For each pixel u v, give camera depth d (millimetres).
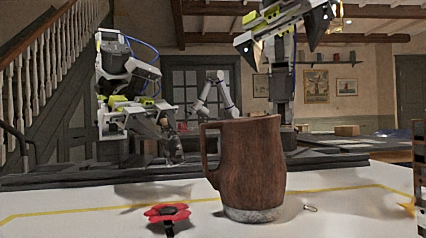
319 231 355
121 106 473
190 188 599
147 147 4603
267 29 445
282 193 399
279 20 427
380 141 2040
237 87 5581
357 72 5953
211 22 4343
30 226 411
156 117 532
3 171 1773
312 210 433
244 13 3600
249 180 377
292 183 609
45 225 413
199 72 5616
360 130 5944
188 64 5543
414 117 5564
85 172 634
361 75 5965
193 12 3507
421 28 5019
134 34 4817
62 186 642
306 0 387
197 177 692
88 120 3269
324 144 1983
